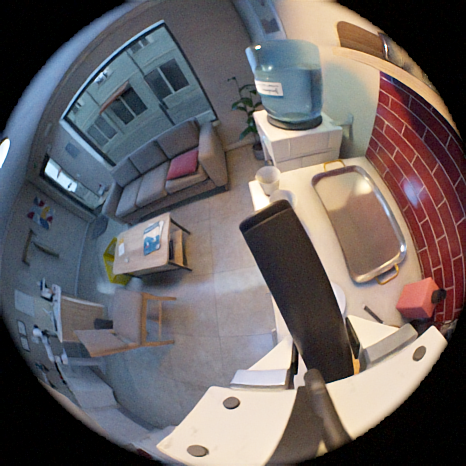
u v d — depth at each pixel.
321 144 0.500
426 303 0.090
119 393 0.895
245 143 2.027
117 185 1.902
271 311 1.091
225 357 1.012
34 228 1.339
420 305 0.104
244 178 1.769
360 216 0.355
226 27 0.565
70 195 2.189
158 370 1.068
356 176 0.406
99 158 1.752
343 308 0.271
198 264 1.492
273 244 0.054
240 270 1.330
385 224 0.309
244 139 1.976
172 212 1.940
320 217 0.406
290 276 0.051
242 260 1.364
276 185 0.432
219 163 1.388
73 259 2.396
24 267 0.857
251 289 1.226
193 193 1.685
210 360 1.028
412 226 0.240
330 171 0.435
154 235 1.268
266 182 0.495
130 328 0.885
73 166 1.589
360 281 0.276
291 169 0.628
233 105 1.144
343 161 0.451
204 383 0.915
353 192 0.391
